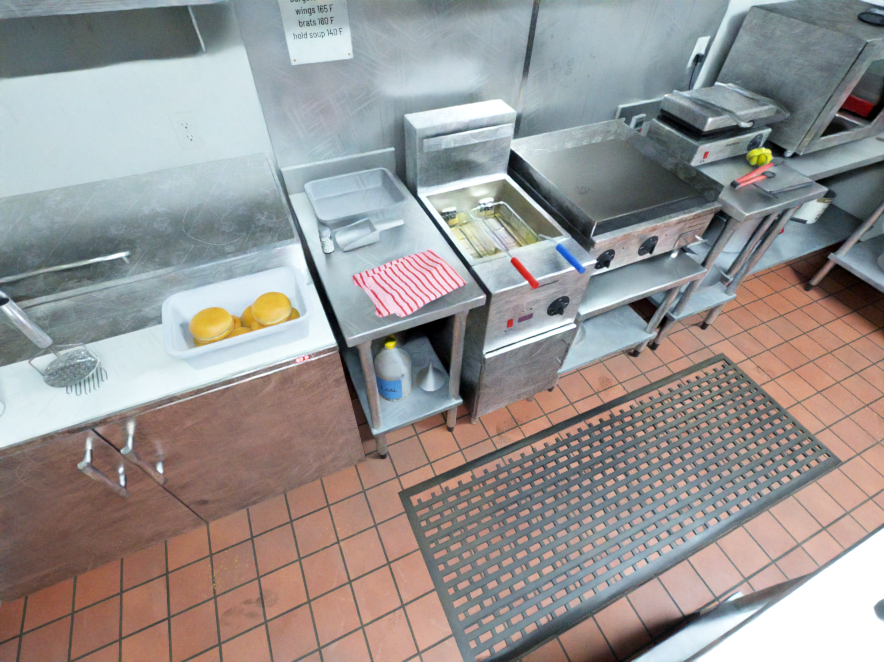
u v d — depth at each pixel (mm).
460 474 1862
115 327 1208
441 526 1729
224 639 1472
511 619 1531
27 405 1027
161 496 1345
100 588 1560
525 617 1528
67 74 1169
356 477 1851
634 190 1713
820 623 779
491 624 1510
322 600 1553
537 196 1715
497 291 1323
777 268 2839
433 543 1687
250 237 1285
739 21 1983
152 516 1402
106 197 1278
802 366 2310
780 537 1736
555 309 1513
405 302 1263
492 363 1581
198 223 1282
